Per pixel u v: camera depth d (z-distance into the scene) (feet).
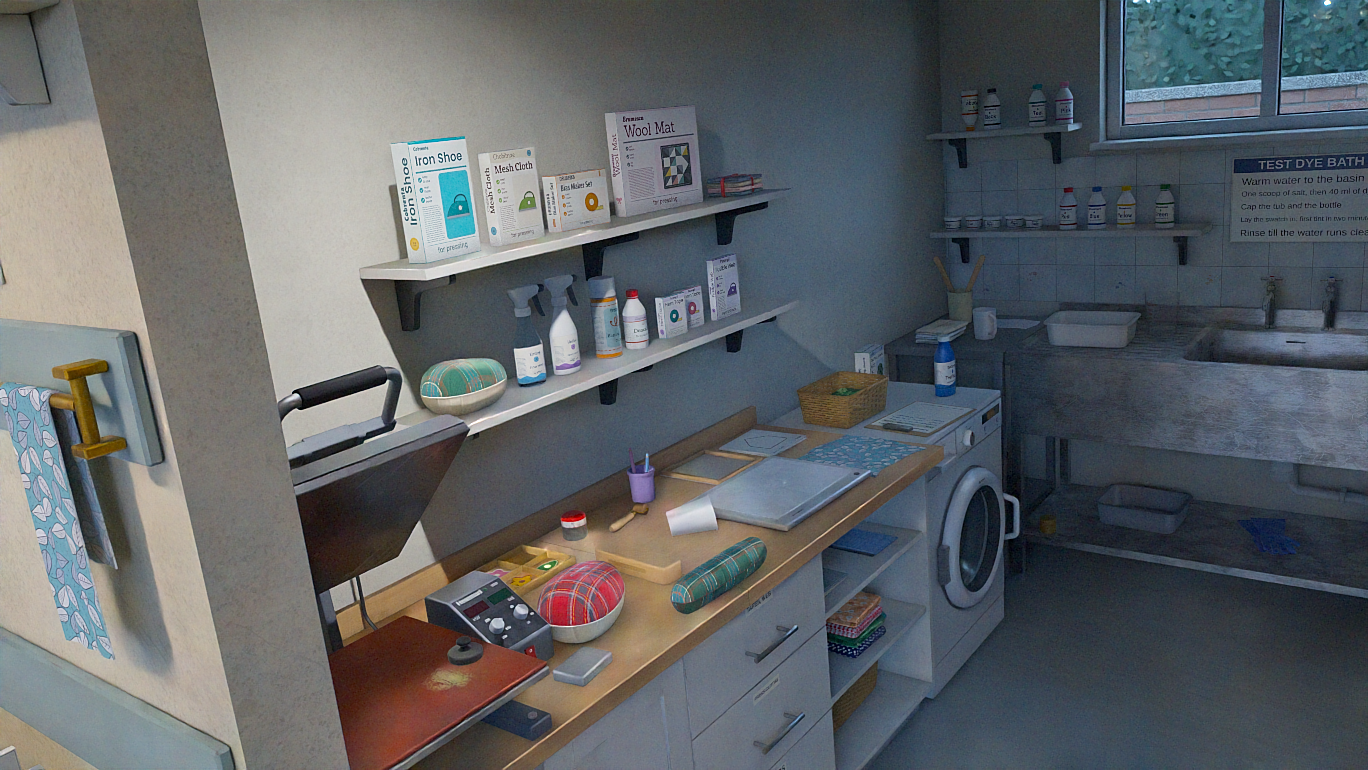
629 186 8.809
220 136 3.556
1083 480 14.396
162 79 3.388
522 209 7.733
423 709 5.463
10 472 4.475
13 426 3.822
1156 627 11.794
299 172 6.703
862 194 12.669
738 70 10.433
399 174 6.898
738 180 9.635
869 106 12.637
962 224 14.459
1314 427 10.705
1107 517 12.967
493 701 5.537
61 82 3.330
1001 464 11.753
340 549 5.741
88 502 3.794
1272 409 10.896
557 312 8.139
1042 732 10.114
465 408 7.236
